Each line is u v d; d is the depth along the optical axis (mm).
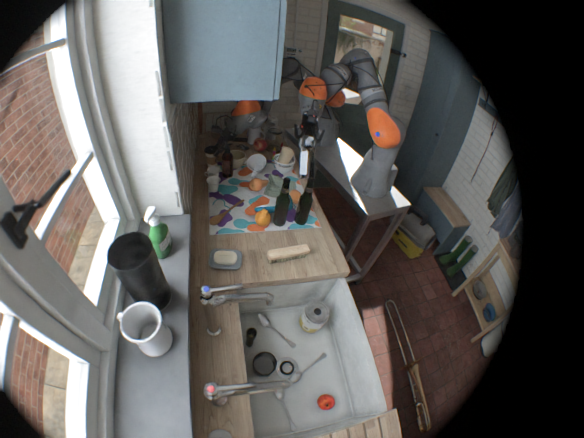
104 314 521
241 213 1103
